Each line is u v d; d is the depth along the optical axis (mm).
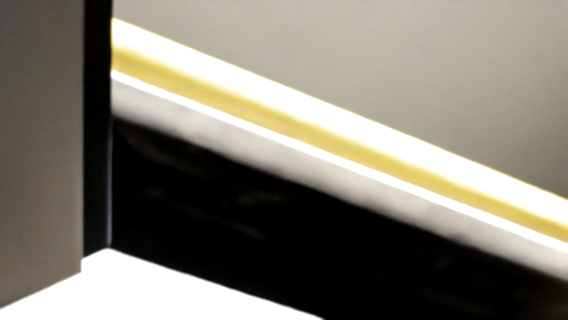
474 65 900
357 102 893
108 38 58
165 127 619
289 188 659
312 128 598
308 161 640
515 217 647
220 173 658
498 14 885
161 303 552
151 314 542
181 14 835
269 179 653
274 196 675
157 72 568
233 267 721
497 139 933
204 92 577
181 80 572
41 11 54
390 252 719
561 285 727
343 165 651
